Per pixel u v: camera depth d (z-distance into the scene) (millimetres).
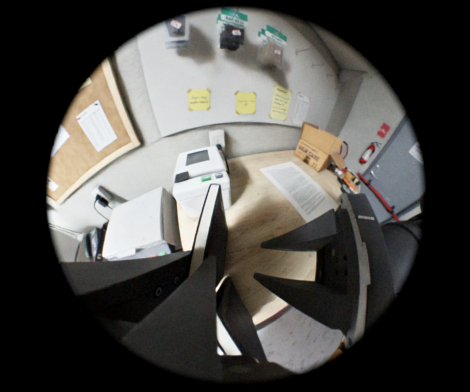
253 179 446
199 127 358
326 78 219
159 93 163
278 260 233
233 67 180
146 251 230
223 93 264
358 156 718
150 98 159
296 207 351
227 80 222
